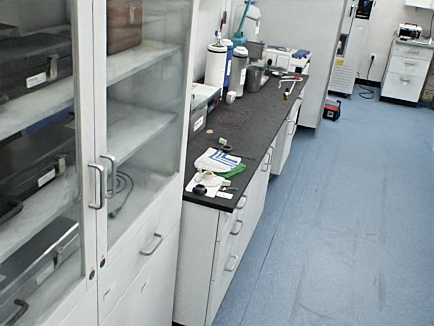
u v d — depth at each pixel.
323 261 2.816
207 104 2.556
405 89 5.718
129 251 1.382
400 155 4.411
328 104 5.202
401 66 5.624
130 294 1.479
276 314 2.377
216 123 2.531
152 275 1.653
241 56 2.803
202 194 1.828
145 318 1.693
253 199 2.514
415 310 2.509
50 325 1.026
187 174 1.972
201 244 1.901
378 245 3.028
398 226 3.264
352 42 5.559
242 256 2.778
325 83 4.338
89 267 1.147
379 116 5.382
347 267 2.787
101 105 1.015
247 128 2.512
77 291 1.115
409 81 5.641
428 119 5.468
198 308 2.057
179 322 2.134
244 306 2.405
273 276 2.643
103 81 0.999
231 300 2.434
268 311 2.390
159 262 1.697
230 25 3.683
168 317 2.011
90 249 1.129
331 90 6.138
